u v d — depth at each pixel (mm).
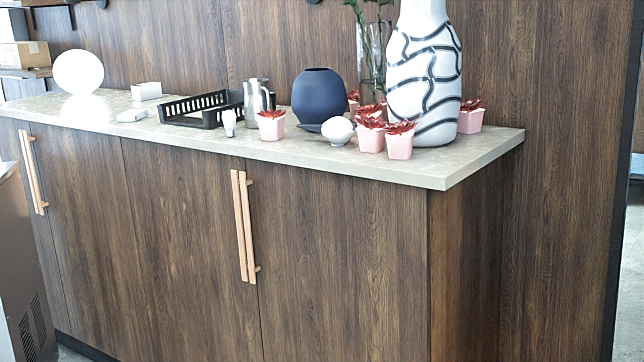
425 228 1540
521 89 1810
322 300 1830
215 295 2137
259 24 2339
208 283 2142
